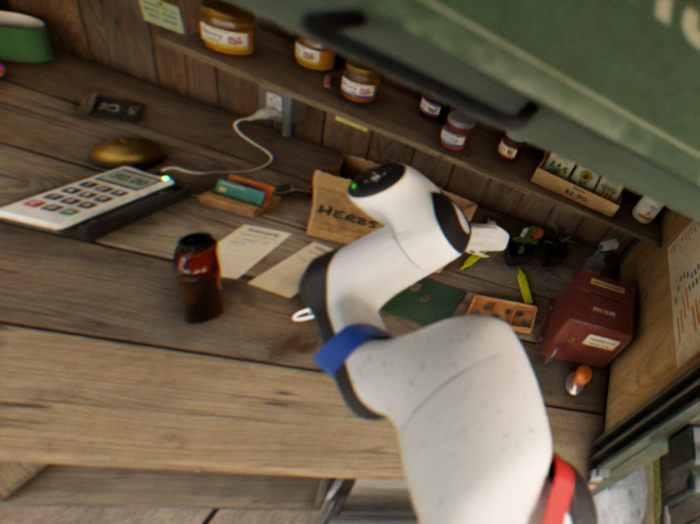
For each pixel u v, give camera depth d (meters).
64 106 0.674
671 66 0.191
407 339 0.298
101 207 0.559
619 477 0.729
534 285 0.990
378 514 0.838
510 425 0.248
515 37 0.175
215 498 0.786
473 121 0.795
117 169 0.607
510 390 0.269
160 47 0.764
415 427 0.242
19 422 0.414
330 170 0.695
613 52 0.184
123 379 0.478
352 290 0.361
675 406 0.601
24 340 0.457
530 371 0.306
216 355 0.548
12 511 0.700
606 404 0.881
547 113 0.233
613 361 0.928
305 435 0.534
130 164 0.651
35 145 0.607
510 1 0.165
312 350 0.613
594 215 0.935
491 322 0.321
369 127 0.725
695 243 0.842
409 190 0.420
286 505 0.833
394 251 0.388
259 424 0.516
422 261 0.405
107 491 0.721
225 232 0.669
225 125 0.827
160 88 0.805
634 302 0.995
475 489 0.216
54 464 0.711
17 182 0.561
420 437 0.236
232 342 0.564
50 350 0.462
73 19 0.719
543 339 0.872
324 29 0.160
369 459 0.553
